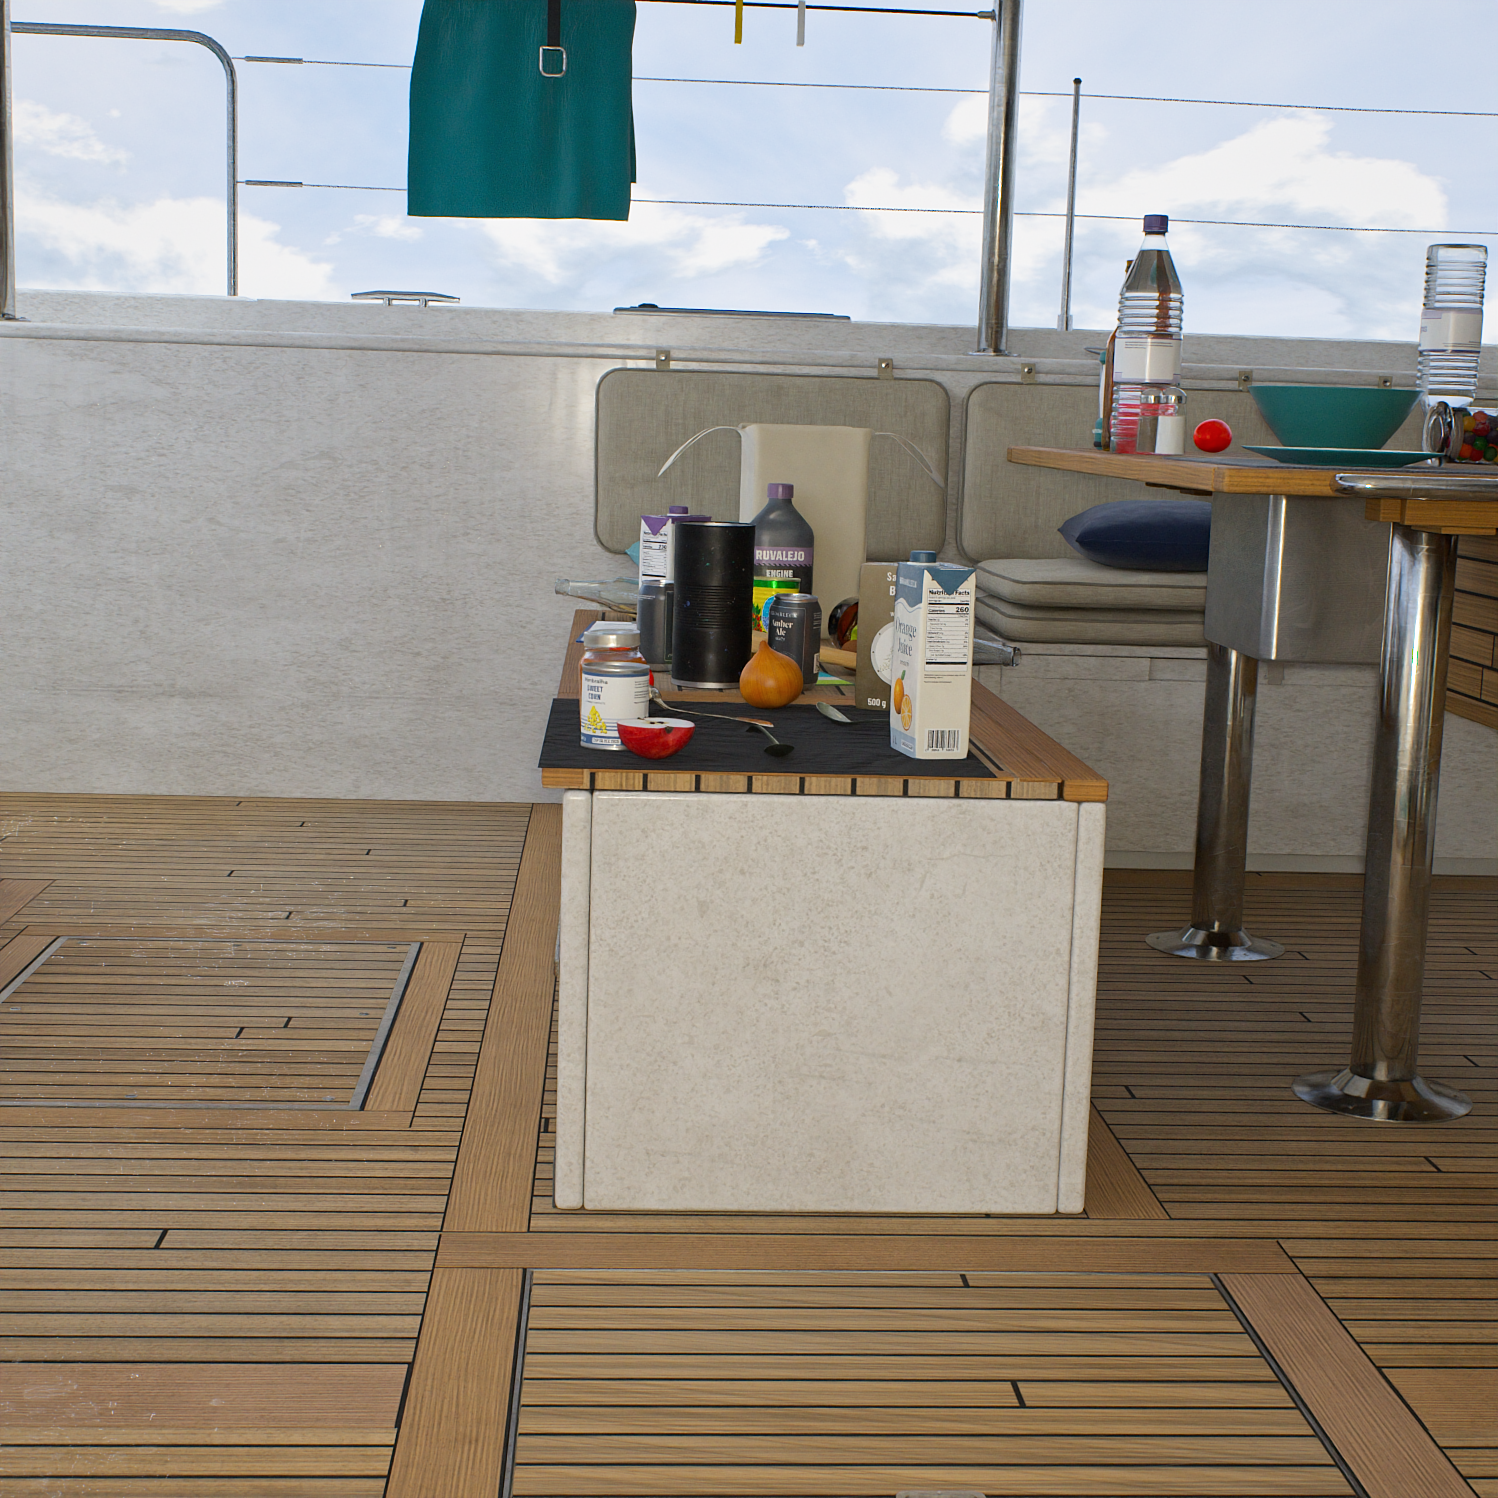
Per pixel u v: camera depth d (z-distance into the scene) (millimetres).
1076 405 4363
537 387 4345
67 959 3125
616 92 4313
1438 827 4015
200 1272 2031
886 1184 2230
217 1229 2136
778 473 3408
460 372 4331
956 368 4393
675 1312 1977
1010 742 2410
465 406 4342
